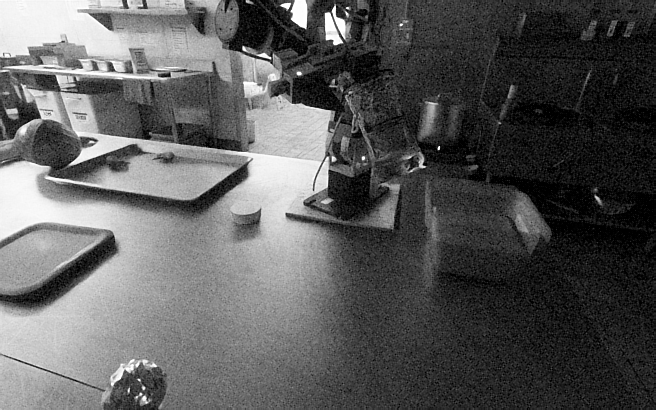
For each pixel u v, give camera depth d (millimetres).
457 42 2878
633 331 1668
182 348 440
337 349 445
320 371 416
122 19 3665
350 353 440
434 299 535
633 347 1580
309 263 611
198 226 717
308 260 619
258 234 694
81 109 3446
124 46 3799
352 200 789
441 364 429
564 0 2566
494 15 2727
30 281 530
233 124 3831
